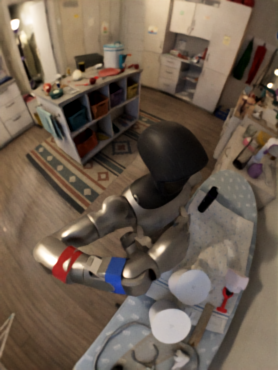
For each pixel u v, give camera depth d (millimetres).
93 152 1761
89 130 1727
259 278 512
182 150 228
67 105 1328
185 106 2969
